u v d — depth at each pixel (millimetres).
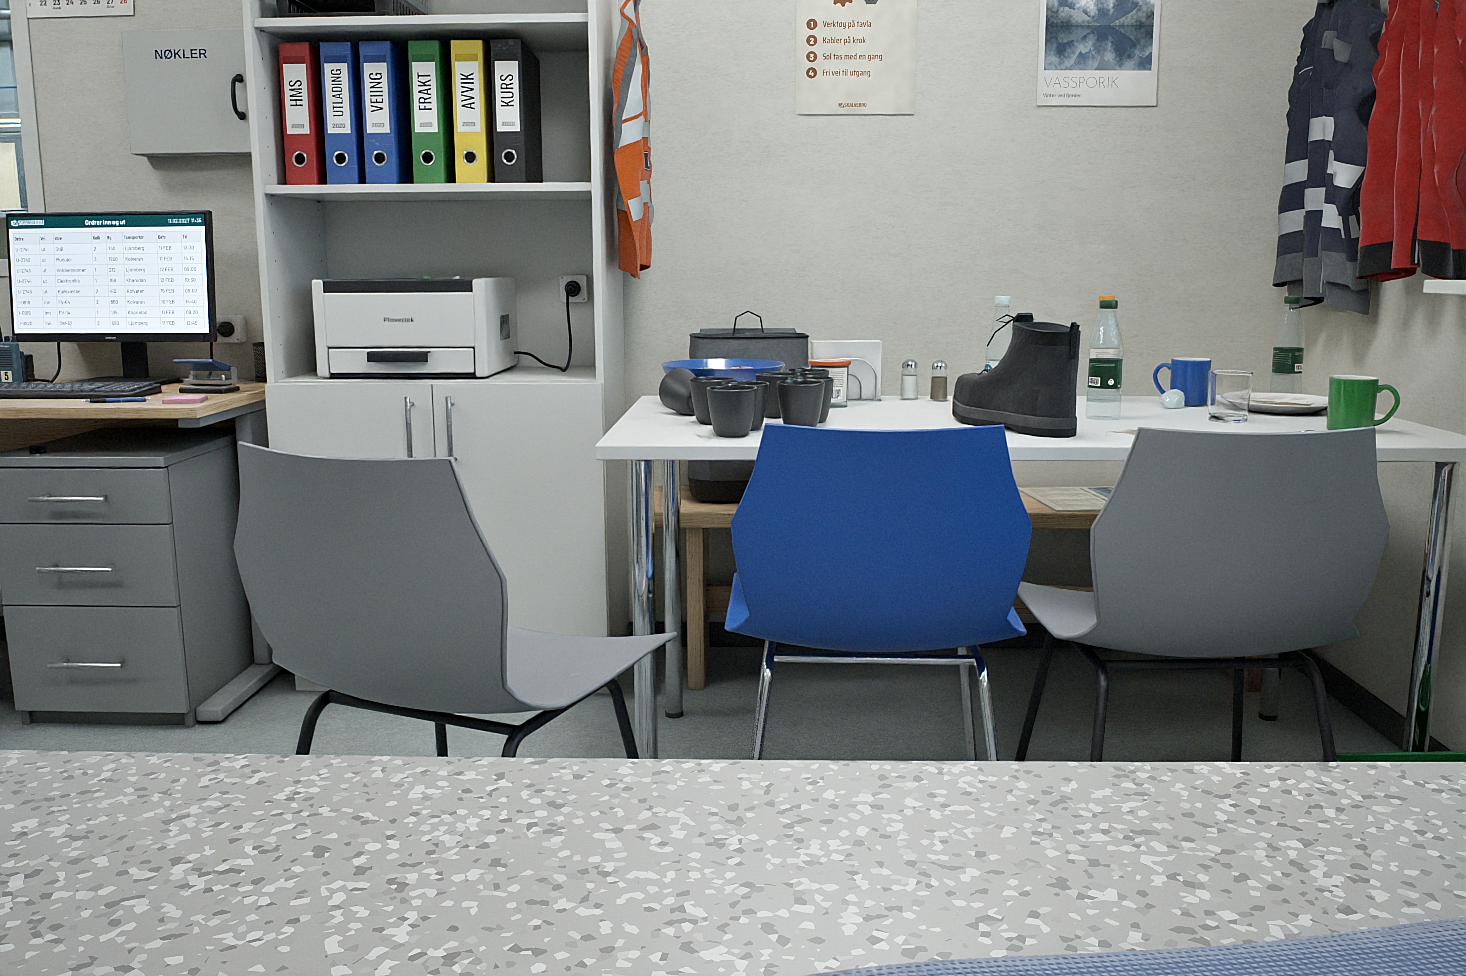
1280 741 2594
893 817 246
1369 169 2450
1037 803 252
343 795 256
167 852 231
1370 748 2551
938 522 1667
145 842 235
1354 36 2552
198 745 2585
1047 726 2689
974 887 218
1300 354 2555
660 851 232
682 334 3110
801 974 191
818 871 224
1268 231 3025
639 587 2058
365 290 2730
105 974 190
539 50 2952
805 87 2986
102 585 2608
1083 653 1855
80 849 231
